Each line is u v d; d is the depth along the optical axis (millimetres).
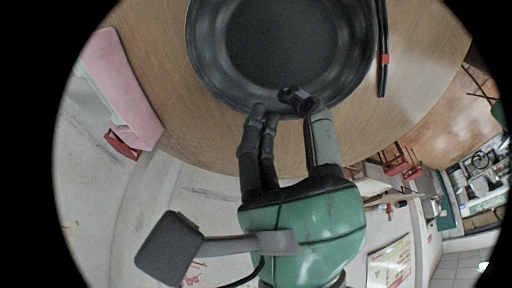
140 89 98
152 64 76
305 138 71
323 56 101
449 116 473
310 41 86
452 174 1347
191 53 68
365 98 144
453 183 1282
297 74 128
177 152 310
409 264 717
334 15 53
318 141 62
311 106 71
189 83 128
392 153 1370
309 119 70
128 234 323
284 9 55
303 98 80
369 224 1006
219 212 802
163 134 228
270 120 134
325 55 99
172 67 95
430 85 72
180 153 316
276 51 100
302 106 77
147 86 104
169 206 684
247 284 556
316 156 61
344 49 84
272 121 134
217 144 274
